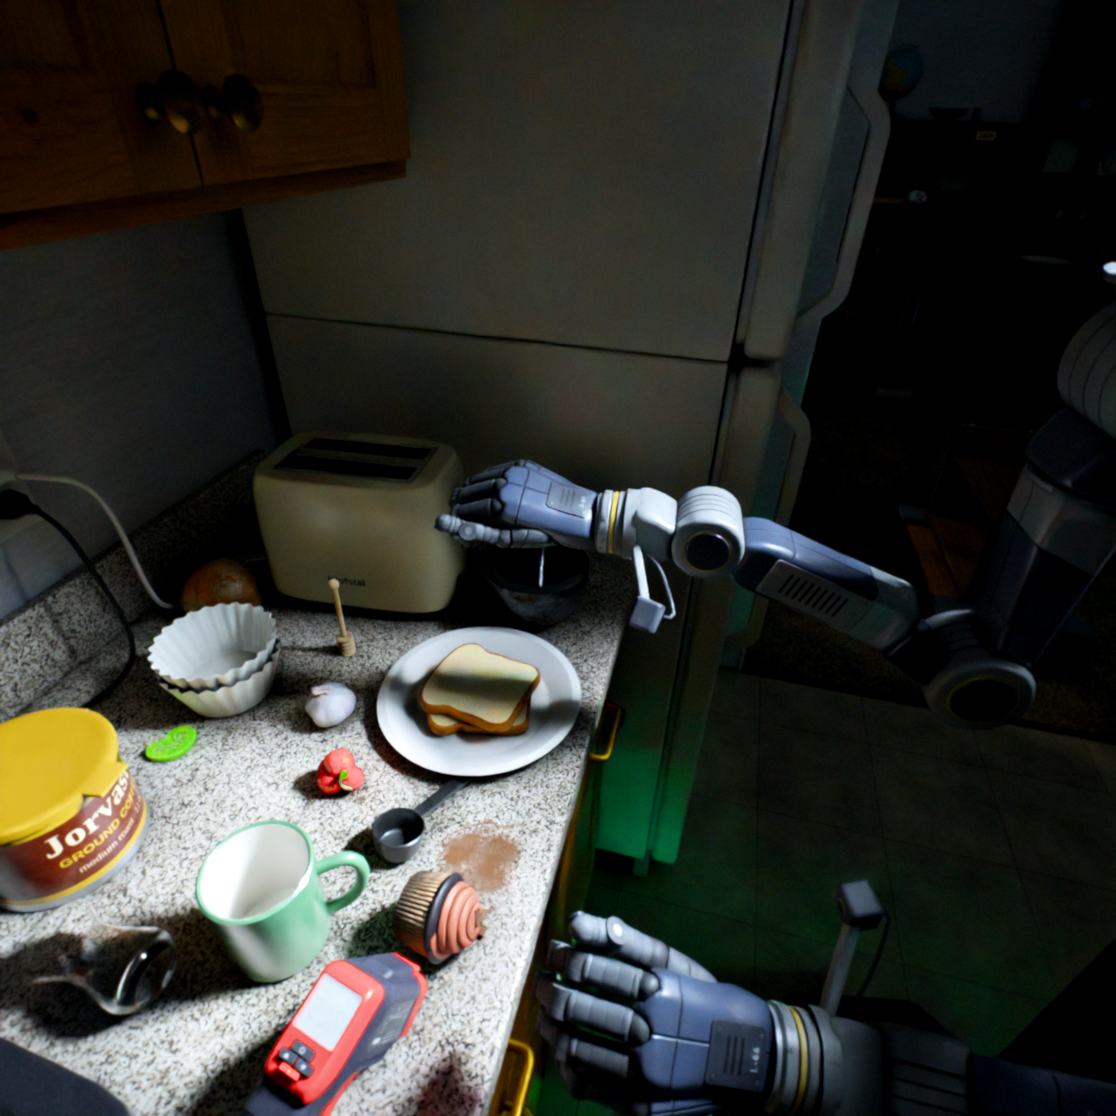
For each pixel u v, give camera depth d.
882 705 2.016
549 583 0.906
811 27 0.652
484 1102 0.459
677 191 0.756
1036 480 0.533
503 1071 0.668
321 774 0.641
